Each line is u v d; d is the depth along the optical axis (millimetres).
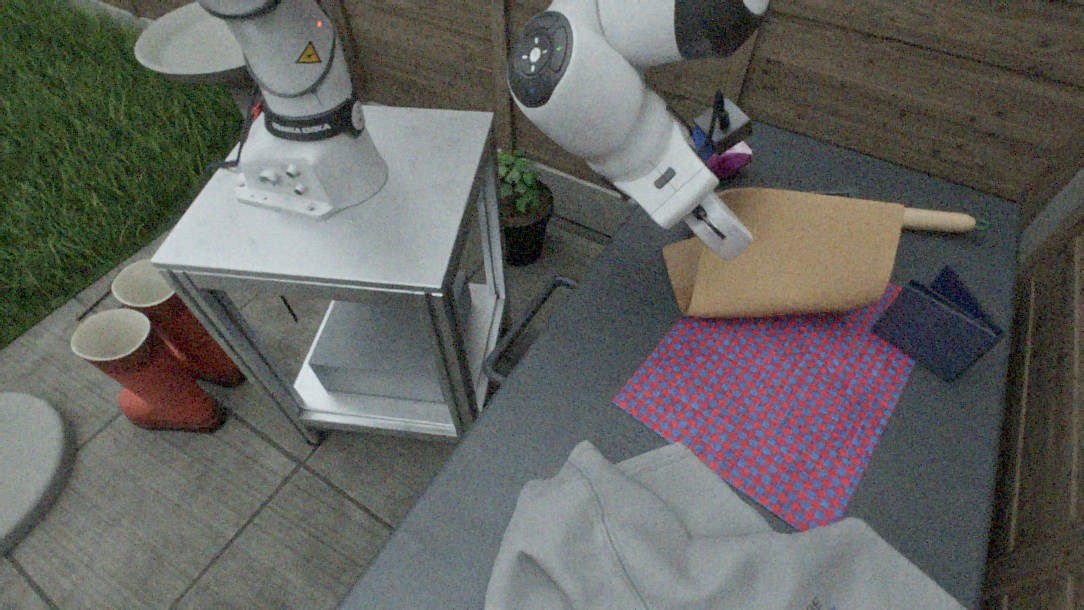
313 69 641
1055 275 884
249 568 1040
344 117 704
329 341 1058
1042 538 633
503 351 692
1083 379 695
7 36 2310
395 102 1697
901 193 832
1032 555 607
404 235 745
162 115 1861
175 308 1047
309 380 1122
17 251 1530
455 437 1057
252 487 1139
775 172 867
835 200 608
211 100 1931
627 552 474
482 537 534
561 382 639
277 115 683
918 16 852
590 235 1592
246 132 822
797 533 499
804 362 647
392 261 715
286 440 1201
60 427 1180
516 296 1442
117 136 1800
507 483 567
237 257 725
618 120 438
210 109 1899
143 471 1163
